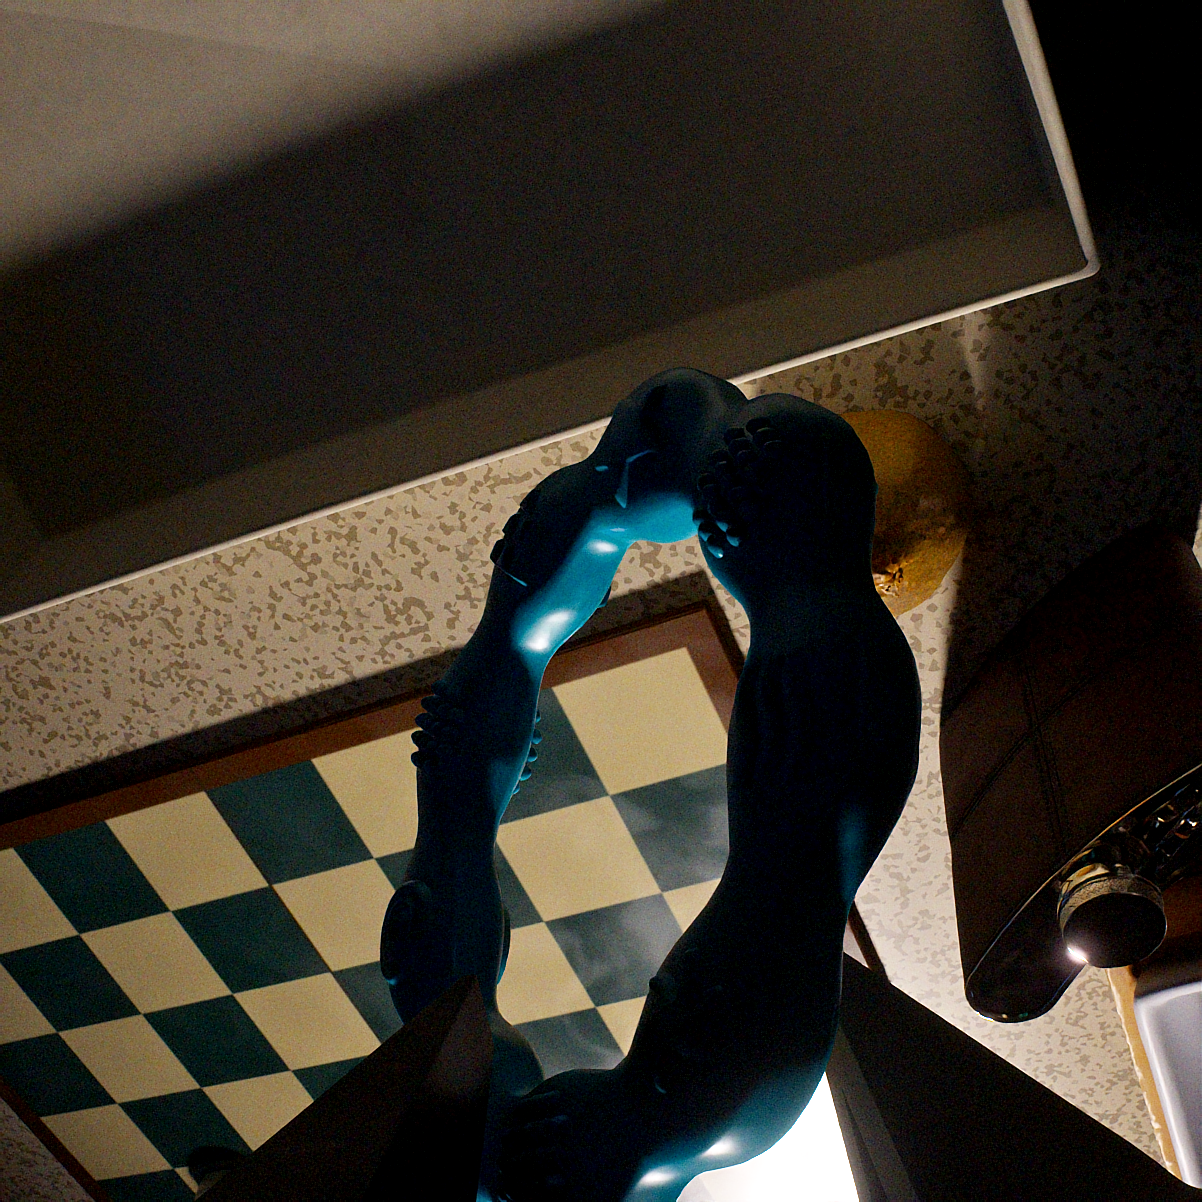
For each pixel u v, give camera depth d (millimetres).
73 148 356
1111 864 305
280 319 374
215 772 451
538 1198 142
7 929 500
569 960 474
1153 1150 500
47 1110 552
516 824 447
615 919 462
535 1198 142
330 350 377
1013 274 310
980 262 323
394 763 441
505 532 195
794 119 334
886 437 363
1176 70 320
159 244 367
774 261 352
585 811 441
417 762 200
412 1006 185
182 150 354
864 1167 135
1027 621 391
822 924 125
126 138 354
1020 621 396
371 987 491
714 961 128
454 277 363
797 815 125
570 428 333
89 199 363
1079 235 298
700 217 348
